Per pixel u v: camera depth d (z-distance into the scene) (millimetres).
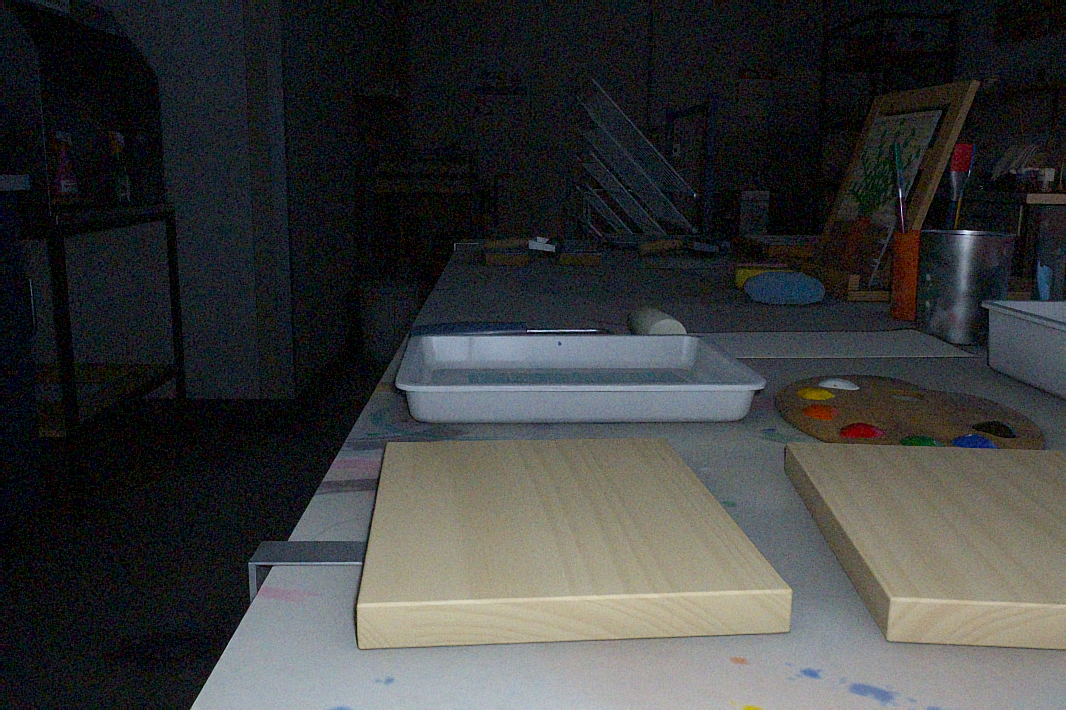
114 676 1729
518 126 7297
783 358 863
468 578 352
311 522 454
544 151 7343
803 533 448
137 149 3073
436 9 7113
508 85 7235
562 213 7441
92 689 1685
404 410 663
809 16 7205
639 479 467
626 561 369
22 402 2217
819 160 6106
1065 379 706
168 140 3188
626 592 342
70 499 2631
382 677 317
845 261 1387
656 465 489
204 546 2320
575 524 407
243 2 3109
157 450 3088
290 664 325
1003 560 375
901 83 5852
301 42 3459
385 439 592
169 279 3156
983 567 368
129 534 2389
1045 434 622
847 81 6773
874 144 1421
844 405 676
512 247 1849
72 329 3303
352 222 4654
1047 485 466
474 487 452
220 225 3249
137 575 2152
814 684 316
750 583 351
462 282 1397
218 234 3254
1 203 2119
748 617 347
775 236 1983
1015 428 621
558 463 491
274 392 3370
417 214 6120
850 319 1094
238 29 3125
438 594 339
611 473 476
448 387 609
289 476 2847
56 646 1833
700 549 382
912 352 887
